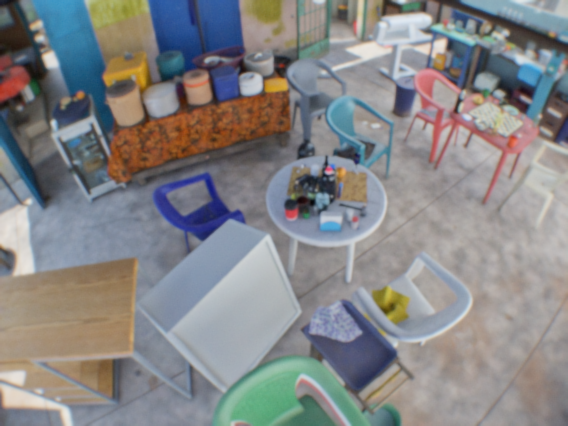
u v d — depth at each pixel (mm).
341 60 5304
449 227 2885
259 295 1961
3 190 3507
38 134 4319
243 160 3609
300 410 1466
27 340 1270
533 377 1901
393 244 2794
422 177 3338
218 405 1178
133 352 1301
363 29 5726
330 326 1563
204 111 3067
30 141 4224
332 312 1619
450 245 2752
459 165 3452
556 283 2390
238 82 3108
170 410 1938
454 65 4742
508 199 2836
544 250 2633
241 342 1933
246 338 1959
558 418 1698
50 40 2968
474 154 3578
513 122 2789
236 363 1941
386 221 2966
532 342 2079
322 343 1527
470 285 2475
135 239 2927
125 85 2807
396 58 4518
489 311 2304
